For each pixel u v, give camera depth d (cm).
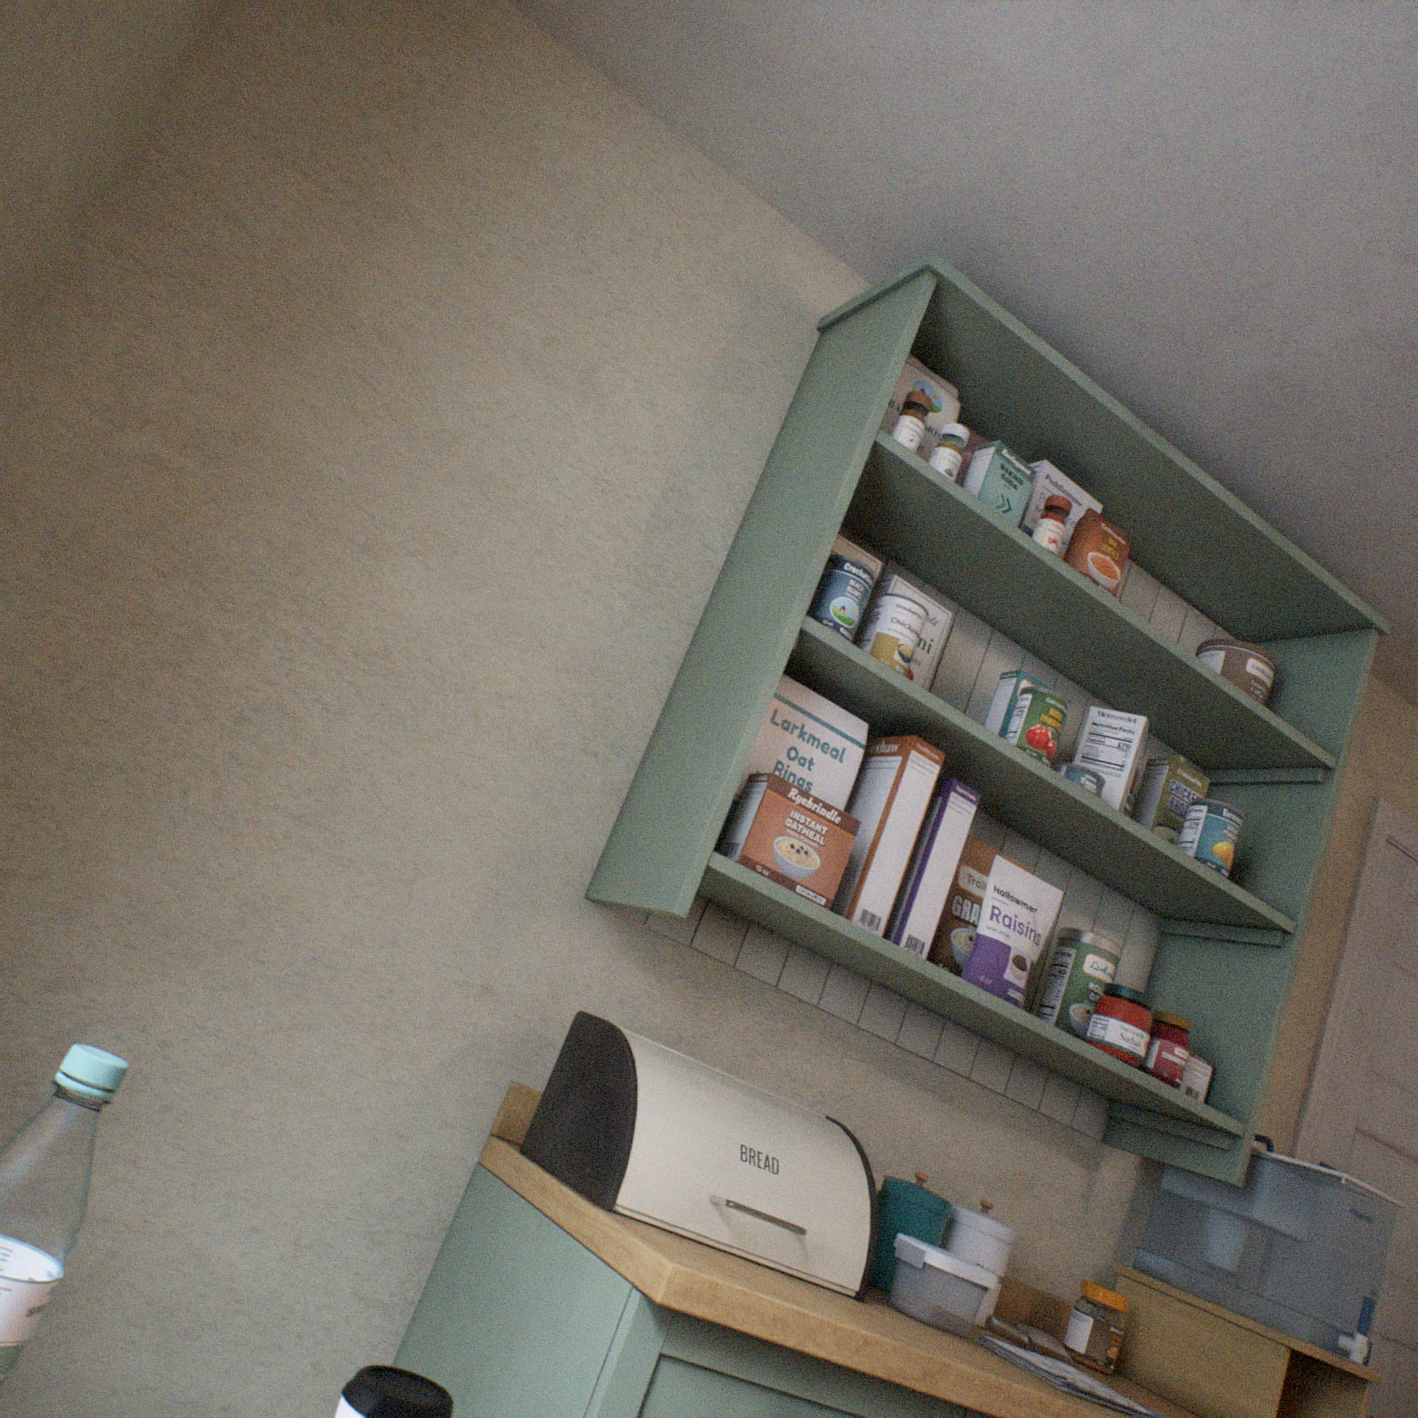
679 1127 147.2
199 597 157.6
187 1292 150.7
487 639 174.8
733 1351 127.1
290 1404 155.0
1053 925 217.3
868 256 205.0
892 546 202.5
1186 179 166.0
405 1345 158.7
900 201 190.5
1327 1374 197.9
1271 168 159.3
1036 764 183.7
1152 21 147.0
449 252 176.8
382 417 170.4
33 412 150.5
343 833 163.6
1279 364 191.0
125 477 154.7
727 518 194.6
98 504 153.0
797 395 200.7
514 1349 136.9
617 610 184.6
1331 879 254.5
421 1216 164.3
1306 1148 243.0
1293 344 186.1
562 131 186.6
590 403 185.2
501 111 182.3
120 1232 147.8
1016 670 201.9
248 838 158.0
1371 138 149.9
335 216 169.6
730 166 198.1
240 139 164.5
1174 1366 197.3
